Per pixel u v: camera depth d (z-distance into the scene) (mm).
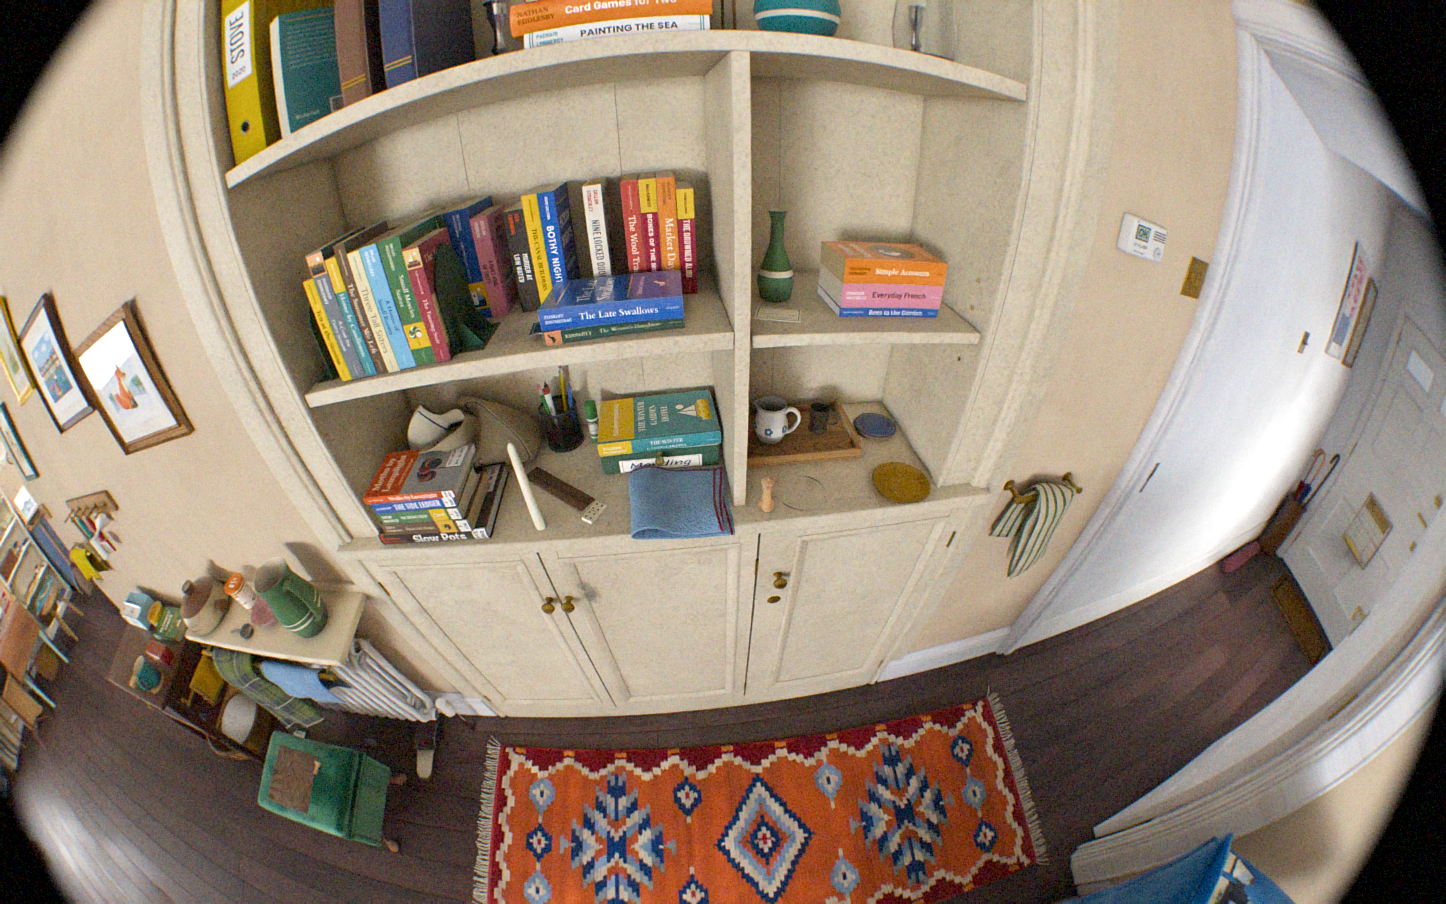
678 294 604
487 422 880
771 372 1017
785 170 728
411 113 446
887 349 998
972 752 1257
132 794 637
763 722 1441
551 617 997
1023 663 1483
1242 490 1166
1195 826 446
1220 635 1301
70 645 1028
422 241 516
